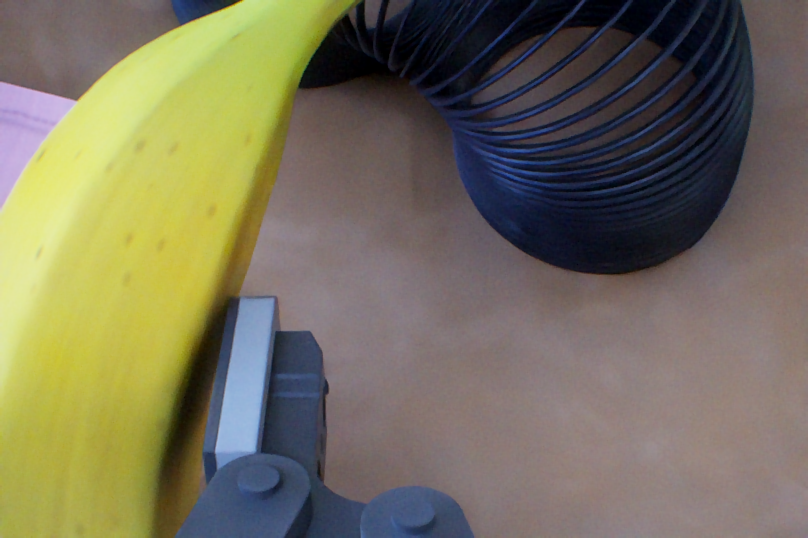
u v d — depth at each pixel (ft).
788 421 0.993
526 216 0.964
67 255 0.559
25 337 0.562
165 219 0.566
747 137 1.060
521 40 1.076
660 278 1.023
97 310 0.566
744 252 1.031
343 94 1.060
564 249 0.987
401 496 0.506
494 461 0.978
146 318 0.573
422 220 1.031
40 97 1.038
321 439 0.596
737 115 0.920
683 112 1.065
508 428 0.986
